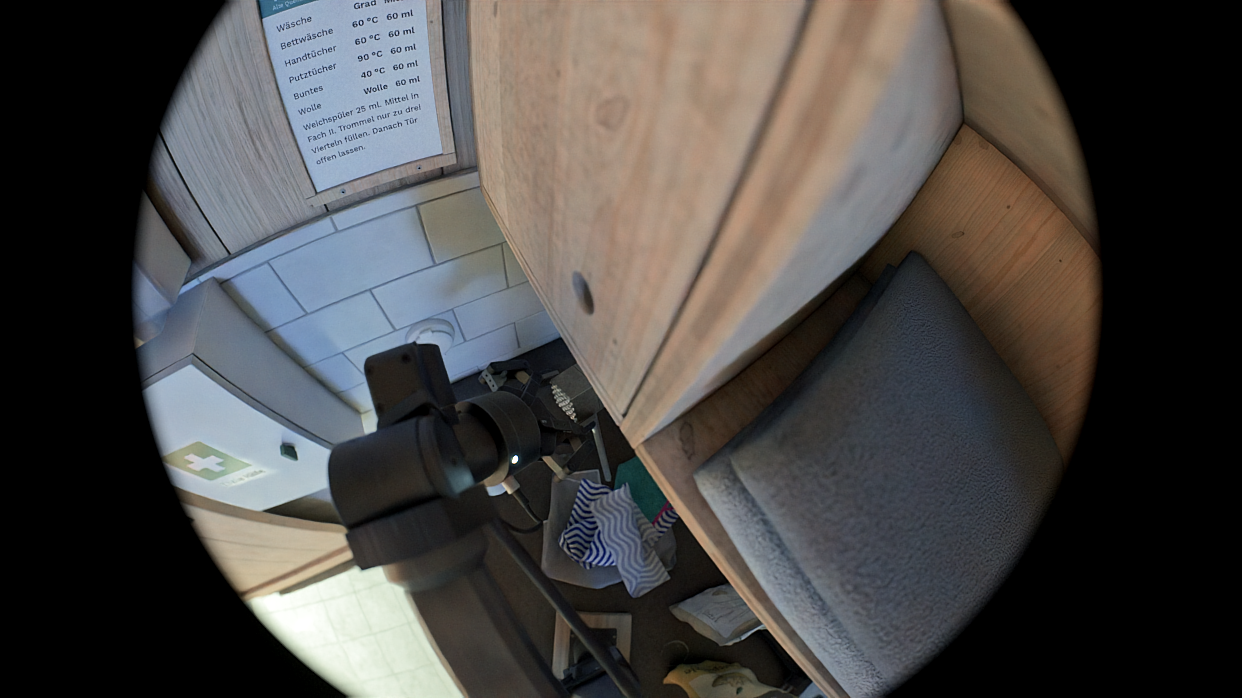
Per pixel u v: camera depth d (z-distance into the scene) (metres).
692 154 0.081
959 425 0.129
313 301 0.313
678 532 0.502
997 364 0.179
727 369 0.159
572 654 0.321
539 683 0.076
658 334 0.128
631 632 0.370
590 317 0.185
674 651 0.348
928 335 0.177
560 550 0.444
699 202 0.085
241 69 0.121
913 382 0.145
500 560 0.425
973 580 0.063
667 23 0.068
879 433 0.119
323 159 0.228
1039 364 0.163
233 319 0.218
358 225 0.299
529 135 0.173
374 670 0.524
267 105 0.154
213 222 0.173
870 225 0.134
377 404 0.156
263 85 0.140
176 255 0.138
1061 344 0.138
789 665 0.302
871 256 0.336
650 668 0.324
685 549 0.481
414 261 0.381
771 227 0.068
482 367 0.656
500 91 0.193
